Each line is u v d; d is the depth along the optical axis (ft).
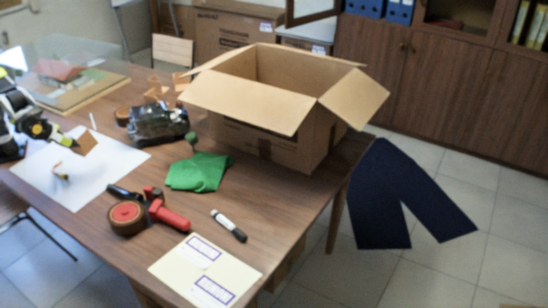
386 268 5.772
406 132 8.856
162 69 11.947
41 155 4.213
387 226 6.498
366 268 5.782
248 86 3.681
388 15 7.546
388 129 9.080
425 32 7.203
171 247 3.183
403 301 5.255
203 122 4.860
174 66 12.137
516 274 5.534
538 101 6.631
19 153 4.169
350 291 5.432
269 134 3.983
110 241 3.207
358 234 6.352
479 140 7.762
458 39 6.896
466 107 7.544
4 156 4.113
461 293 5.314
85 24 10.515
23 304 4.983
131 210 3.313
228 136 4.350
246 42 9.953
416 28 7.232
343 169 4.099
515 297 5.173
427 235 6.329
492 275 5.555
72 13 9.997
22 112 2.958
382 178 7.557
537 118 6.808
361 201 7.032
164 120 4.231
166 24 12.288
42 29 9.383
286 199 3.707
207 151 4.345
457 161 8.090
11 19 8.510
